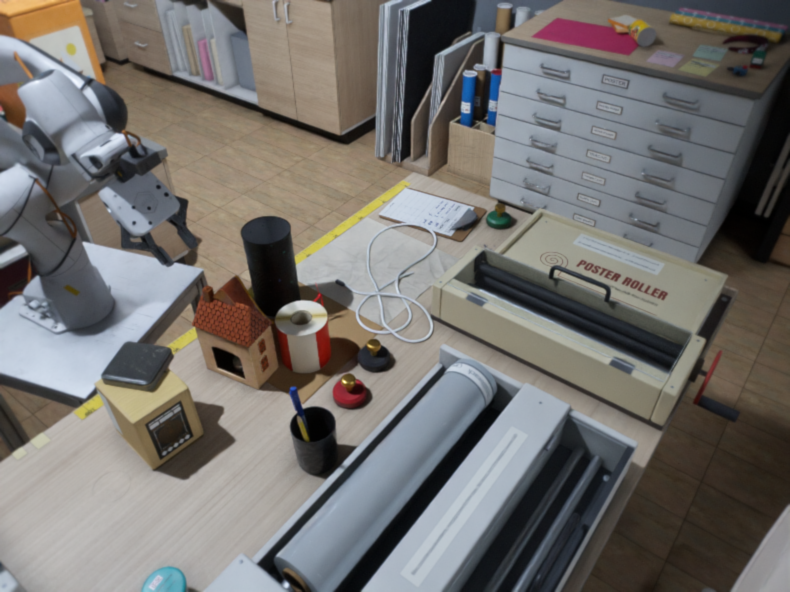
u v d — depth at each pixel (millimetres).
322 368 1257
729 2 2764
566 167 2861
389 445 961
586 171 2810
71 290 1435
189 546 979
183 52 4404
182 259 2895
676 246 2737
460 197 1728
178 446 1101
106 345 1444
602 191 2814
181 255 2868
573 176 2864
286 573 857
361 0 3437
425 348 1295
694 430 2226
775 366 2448
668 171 2581
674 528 1949
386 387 1217
